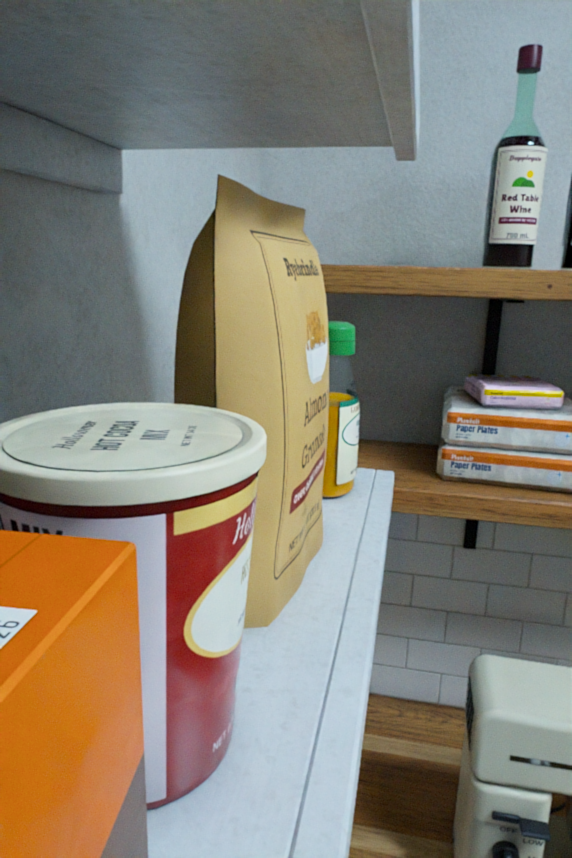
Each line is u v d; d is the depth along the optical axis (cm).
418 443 124.1
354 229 116.7
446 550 127.4
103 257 61.8
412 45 27.0
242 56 32.2
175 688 21.3
